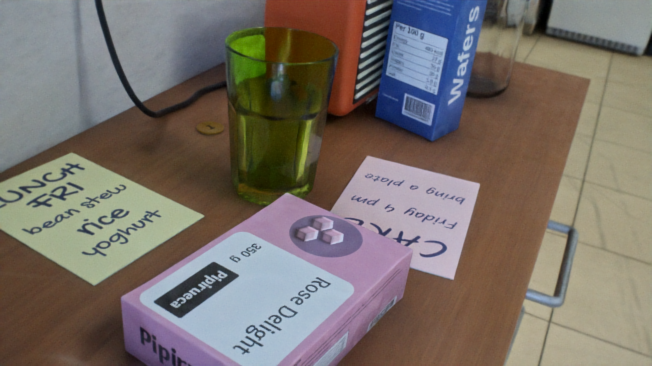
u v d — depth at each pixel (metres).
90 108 0.603
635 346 1.667
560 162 0.625
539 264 1.946
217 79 0.717
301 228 0.411
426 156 0.606
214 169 0.545
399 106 0.647
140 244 0.444
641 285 1.903
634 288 1.887
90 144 0.560
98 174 0.517
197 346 0.315
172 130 0.599
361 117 0.668
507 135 0.667
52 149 0.546
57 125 0.570
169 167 0.540
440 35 0.588
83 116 0.598
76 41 0.560
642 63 3.882
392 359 0.376
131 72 0.642
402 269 0.401
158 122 0.610
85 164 0.528
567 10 3.992
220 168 0.547
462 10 0.570
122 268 0.421
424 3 0.588
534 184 0.580
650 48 4.029
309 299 0.353
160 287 0.349
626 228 2.180
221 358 0.309
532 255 0.483
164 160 0.549
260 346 0.319
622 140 2.828
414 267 0.453
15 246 0.429
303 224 0.415
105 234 0.449
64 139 0.584
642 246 2.091
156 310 0.333
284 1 0.609
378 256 0.394
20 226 0.447
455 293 0.434
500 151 0.632
